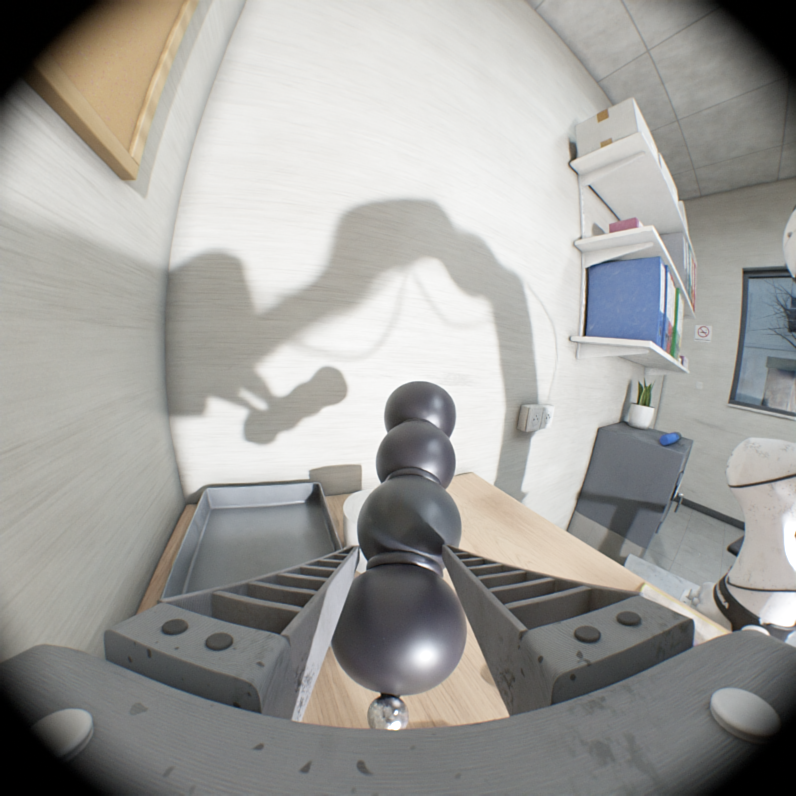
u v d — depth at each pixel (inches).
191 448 16.01
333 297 18.93
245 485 18.46
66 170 3.54
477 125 20.53
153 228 9.87
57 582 3.73
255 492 17.92
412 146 18.38
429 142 18.92
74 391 5.85
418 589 3.34
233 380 16.80
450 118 19.06
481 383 27.22
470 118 19.96
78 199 4.41
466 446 28.07
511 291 26.83
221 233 14.05
